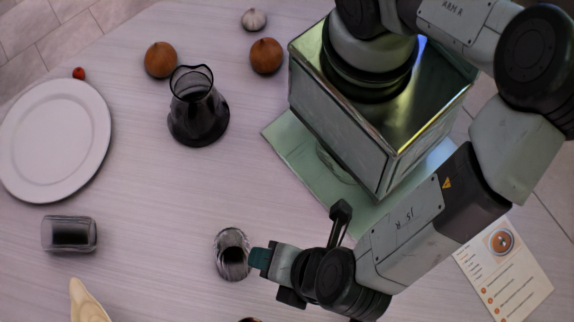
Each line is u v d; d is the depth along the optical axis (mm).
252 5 1294
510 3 526
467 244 1053
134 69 1218
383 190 960
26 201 1061
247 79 1206
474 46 553
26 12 2494
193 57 1231
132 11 2476
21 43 2413
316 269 689
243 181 1108
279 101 1184
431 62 923
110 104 1180
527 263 1035
